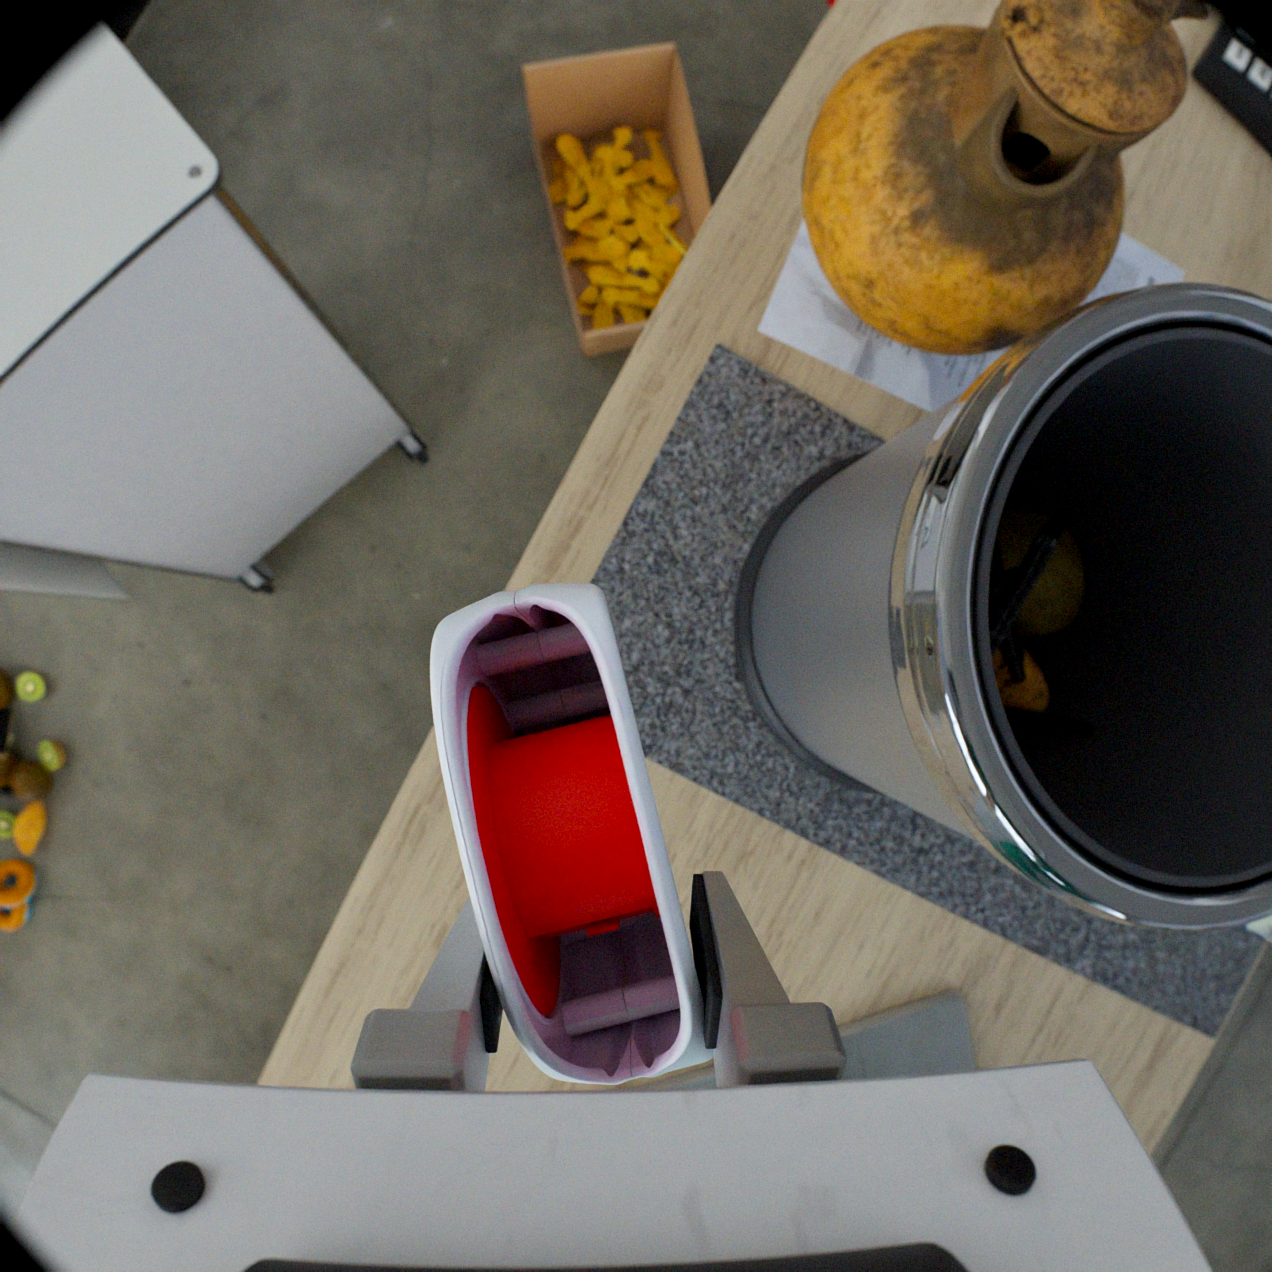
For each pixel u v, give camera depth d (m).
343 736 1.411
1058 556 0.409
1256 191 0.547
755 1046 0.105
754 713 0.518
